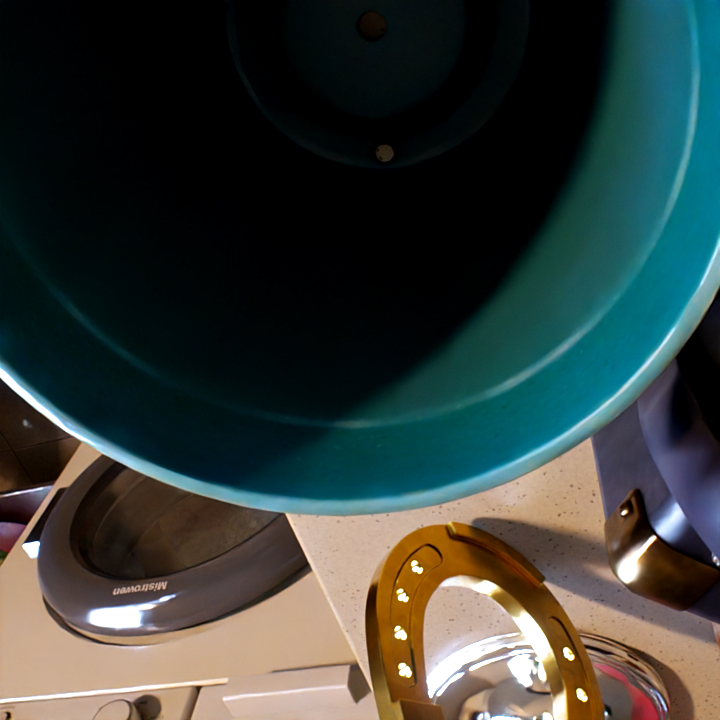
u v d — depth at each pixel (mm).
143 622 869
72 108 238
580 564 429
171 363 233
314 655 790
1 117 208
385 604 347
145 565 1277
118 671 854
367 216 305
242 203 292
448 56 291
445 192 301
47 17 218
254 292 272
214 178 288
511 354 224
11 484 1701
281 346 257
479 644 465
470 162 303
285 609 857
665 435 208
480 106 309
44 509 1190
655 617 444
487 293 255
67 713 818
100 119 250
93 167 246
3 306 201
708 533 188
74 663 886
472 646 467
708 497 189
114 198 251
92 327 223
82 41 237
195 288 260
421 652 340
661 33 189
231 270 274
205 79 294
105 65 250
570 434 185
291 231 295
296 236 294
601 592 438
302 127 322
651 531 210
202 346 245
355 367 250
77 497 1101
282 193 304
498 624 460
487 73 302
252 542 891
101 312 228
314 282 282
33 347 205
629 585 217
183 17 277
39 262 216
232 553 886
